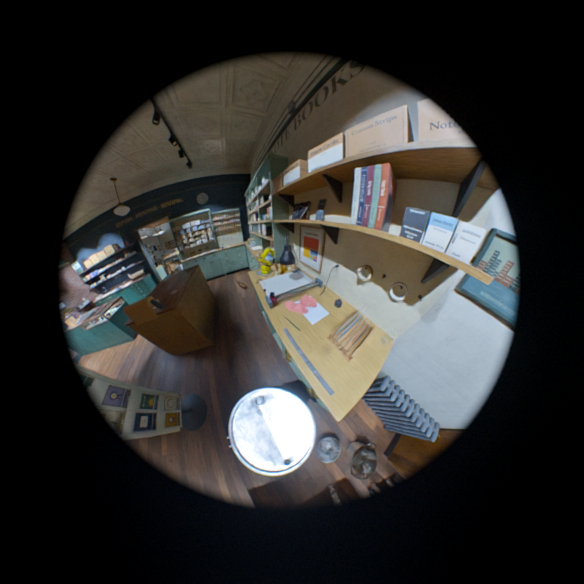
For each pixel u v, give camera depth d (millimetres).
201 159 895
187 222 1804
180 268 3581
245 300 2057
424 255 234
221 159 1134
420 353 267
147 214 991
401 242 211
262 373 939
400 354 392
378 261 468
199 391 583
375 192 222
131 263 1093
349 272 688
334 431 354
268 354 1162
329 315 678
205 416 374
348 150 198
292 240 1251
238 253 2845
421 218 151
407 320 349
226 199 2105
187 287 1008
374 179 199
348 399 240
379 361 349
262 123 512
